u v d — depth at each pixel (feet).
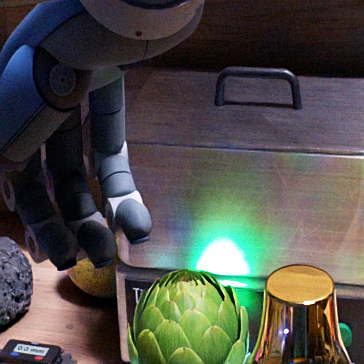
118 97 2.568
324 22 3.954
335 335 2.387
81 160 2.620
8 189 2.551
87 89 2.187
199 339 2.911
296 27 3.986
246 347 3.084
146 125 3.287
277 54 4.038
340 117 3.261
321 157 3.072
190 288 2.979
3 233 4.390
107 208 2.599
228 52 4.084
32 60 2.168
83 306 3.870
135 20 1.939
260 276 3.247
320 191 3.106
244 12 4.017
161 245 3.291
